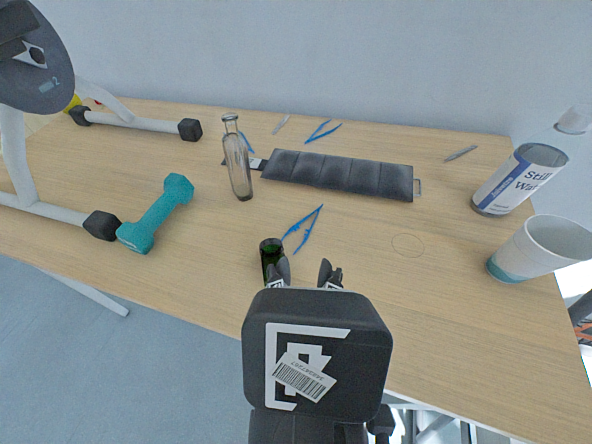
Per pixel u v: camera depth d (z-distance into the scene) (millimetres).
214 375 982
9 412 964
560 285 822
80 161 589
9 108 394
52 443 896
